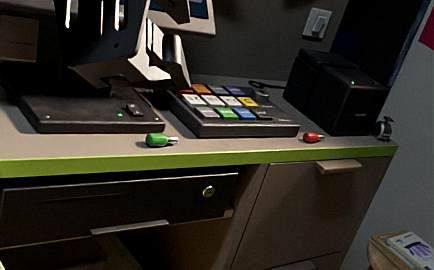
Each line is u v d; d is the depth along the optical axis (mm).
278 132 1174
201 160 1014
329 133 1309
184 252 1341
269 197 1205
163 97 1104
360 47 5742
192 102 1077
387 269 1583
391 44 5567
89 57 312
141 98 1047
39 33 961
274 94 1397
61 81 933
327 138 1286
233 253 1238
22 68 970
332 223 1438
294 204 1280
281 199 1237
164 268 1408
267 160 1132
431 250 1684
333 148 1253
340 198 1393
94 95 979
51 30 929
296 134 1215
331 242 1491
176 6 432
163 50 352
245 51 1368
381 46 5651
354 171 1304
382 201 2333
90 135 914
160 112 1078
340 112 1274
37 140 847
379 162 1414
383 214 2336
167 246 1389
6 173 792
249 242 1253
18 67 967
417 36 2147
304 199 1294
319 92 1309
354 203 1451
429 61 2121
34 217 860
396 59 5544
